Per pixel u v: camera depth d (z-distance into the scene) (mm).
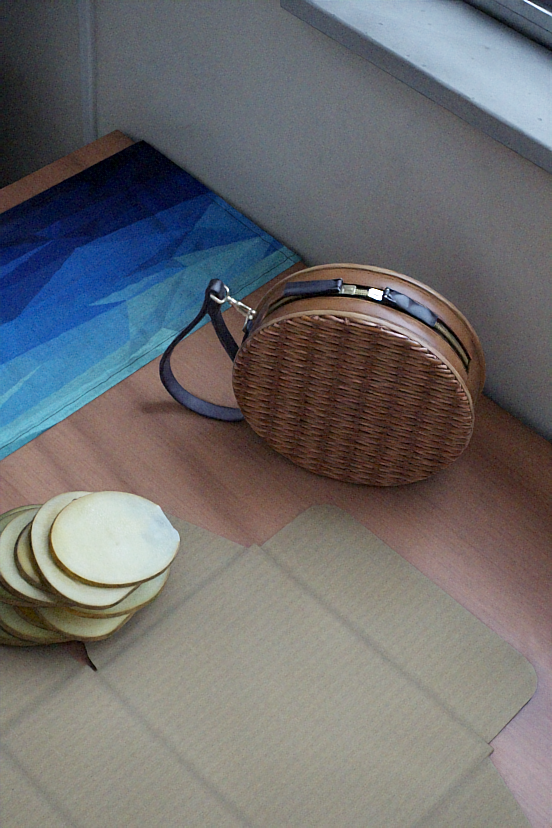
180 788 794
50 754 800
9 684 829
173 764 804
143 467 958
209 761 808
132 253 1106
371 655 868
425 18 924
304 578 904
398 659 868
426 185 972
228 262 1111
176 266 1101
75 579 812
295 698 842
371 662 865
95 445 967
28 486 936
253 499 948
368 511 951
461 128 916
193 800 790
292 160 1074
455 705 850
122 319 1054
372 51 906
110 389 1005
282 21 990
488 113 860
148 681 840
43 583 810
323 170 1051
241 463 969
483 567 928
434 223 988
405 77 896
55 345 1028
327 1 927
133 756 805
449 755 826
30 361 1015
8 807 776
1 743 802
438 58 893
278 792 798
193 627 869
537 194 898
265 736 822
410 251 1027
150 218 1138
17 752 799
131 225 1130
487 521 956
